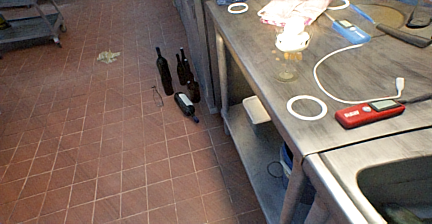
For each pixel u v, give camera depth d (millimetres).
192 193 1404
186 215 1322
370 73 603
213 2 1035
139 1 3633
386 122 499
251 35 808
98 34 3041
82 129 1904
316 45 716
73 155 1730
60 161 1709
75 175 1608
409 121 495
